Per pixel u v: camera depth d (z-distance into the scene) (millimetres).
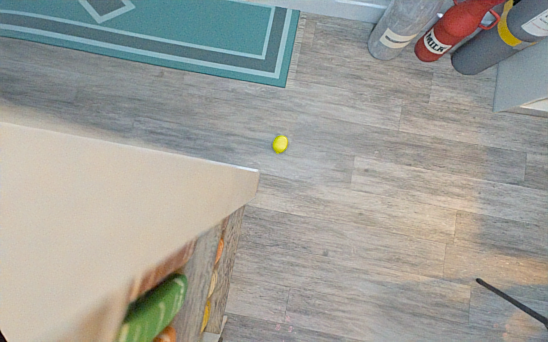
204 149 1079
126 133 1087
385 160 1073
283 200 1056
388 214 1049
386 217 1048
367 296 1015
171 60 1115
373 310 1010
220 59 1115
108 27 1131
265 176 1066
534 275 1024
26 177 101
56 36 1127
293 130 1087
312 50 1125
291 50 1119
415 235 1040
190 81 1111
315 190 1060
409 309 1010
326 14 1135
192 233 316
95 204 140
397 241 1037
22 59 1122
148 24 1133
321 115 1094
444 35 942
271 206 1053
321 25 1138
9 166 94
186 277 574
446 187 1060
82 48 1121
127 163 160
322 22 1139
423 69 1115
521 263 1029
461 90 1104
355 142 1081
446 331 1002
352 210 1051
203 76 1113
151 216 204
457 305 1012
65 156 116
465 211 1050
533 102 995
